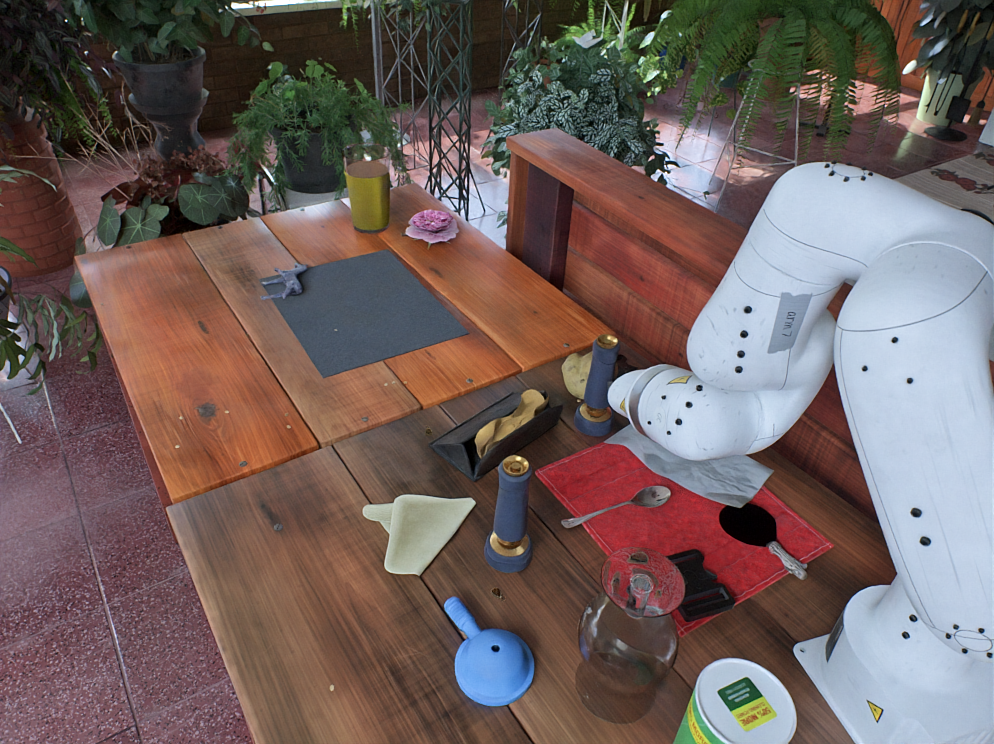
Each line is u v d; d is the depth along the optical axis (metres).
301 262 1.293
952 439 0.412
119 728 1.375
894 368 0.413
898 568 0.482
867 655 0.641
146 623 1.551
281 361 1.063
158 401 0.983
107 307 1.157
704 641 0.731
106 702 1.413
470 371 1.062
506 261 1.325
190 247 1.326
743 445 0.666
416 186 1.571
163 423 0.949
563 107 2.383
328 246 1.344
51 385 2.157
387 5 4.002
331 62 4.006
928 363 0.403
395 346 1.099
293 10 3.732
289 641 0.713
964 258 0.436
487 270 1.296
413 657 0.705
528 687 0.682
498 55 4.548
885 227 0.481
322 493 0.867
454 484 0.887
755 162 3.798
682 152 3.866
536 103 2.564
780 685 0.507
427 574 0.781
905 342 0.406
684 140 4.011
